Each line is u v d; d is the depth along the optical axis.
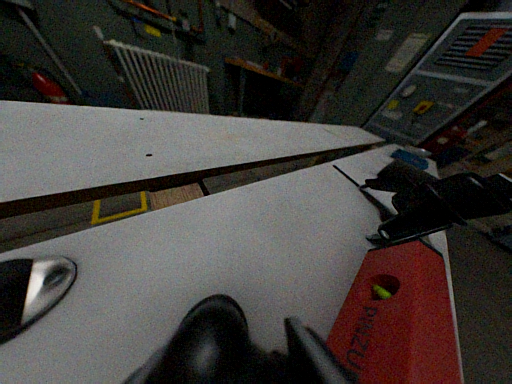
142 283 0.085
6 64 0.983
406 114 1.369
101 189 0.129
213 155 0.216
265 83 2.067
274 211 0.160
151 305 0.079
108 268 0.086
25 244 0.590
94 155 0.152
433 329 0.062
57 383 0.055
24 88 1.092
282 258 0.120
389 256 0.116
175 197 0.161
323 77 2.274
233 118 0.389
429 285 0.079
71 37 1.004
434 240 0.199
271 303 0.094
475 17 0.946
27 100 1.141
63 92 1.088
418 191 0.157
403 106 1.368
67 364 0.059
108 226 0.103
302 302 0.099
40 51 0.979
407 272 0.089
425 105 1.236
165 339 0.071
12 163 0.121
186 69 1.420
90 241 0.094
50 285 0.072
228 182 1.246
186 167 0.178
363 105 1.655
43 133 0.157
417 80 1.245
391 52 1.338
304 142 0.393
